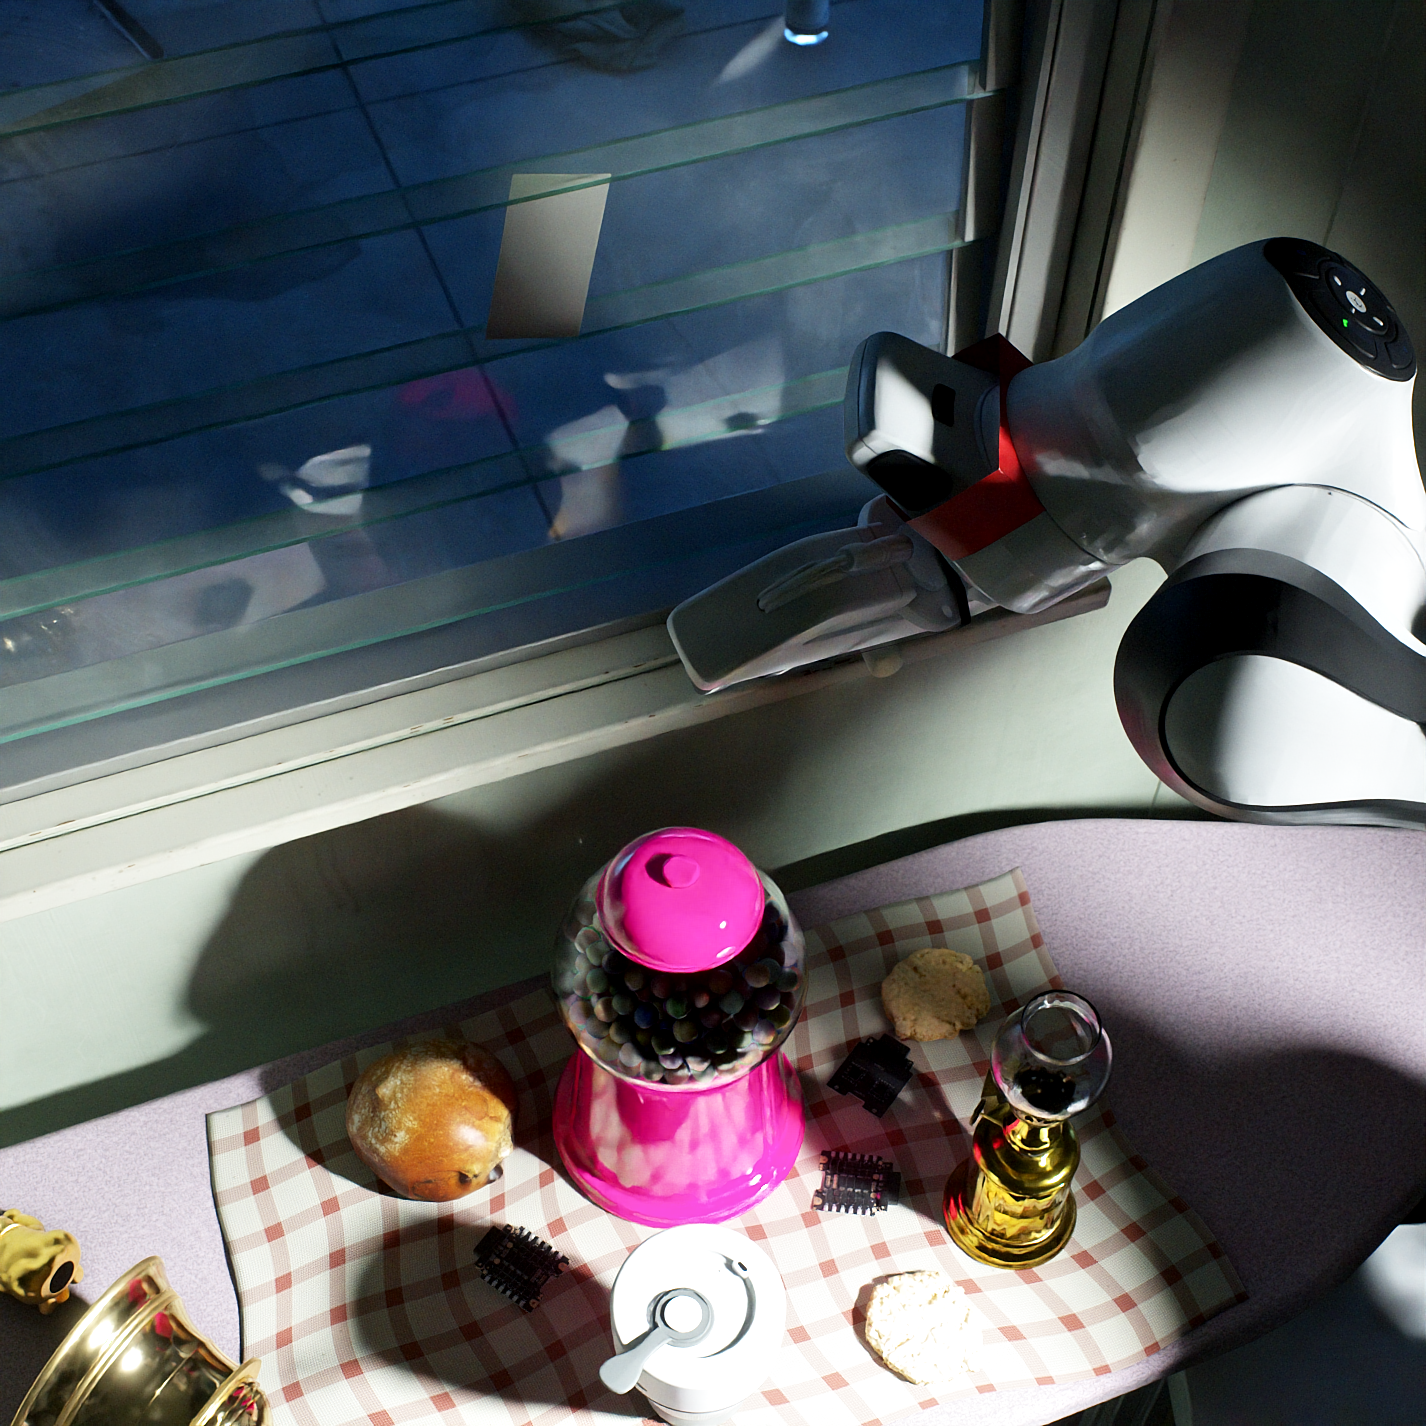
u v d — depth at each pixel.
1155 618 0.833
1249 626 0.808
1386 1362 1.471
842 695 1.460
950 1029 1.463
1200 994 1.495
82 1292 1.361
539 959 1.581
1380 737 0.810
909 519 0.936
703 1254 1.260
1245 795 0.833
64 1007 1.423
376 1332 1.350
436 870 1.451
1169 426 0.863
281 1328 1.350
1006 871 1.548
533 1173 1.411
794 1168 1.416
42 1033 1.436
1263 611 0.808
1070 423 0.889
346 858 1.406
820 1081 1.451
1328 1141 1.435
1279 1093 1.454
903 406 0.903
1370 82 1.194
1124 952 1.512
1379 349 0.845
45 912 1.341
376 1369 1.337
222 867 1.368
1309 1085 1.458
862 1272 1.378
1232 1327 1.364
